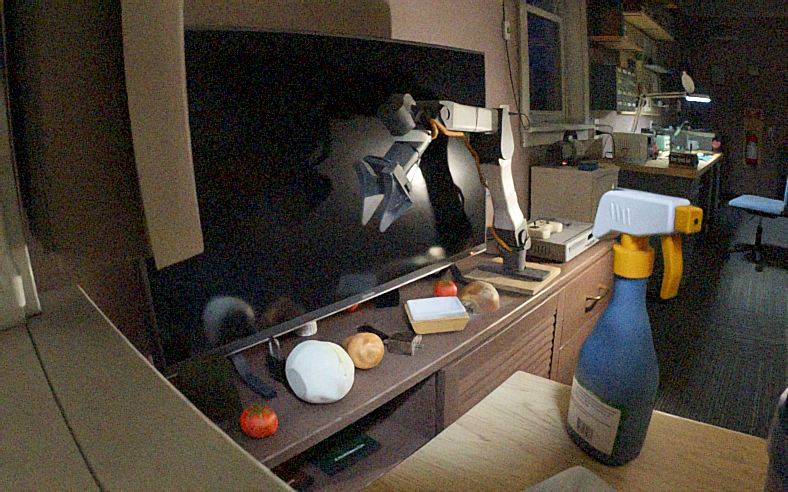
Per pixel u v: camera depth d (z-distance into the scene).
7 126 0.255
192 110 0.707
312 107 0.881
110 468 0.152
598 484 0.280
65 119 0.222
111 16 0.221
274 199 0.853
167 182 0.243
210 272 0.777
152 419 0.187
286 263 0.893
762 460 0.319
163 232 0.244
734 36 4.755
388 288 1.118
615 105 2.407
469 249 1.347
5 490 0.132
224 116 0.751
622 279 0.342
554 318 1.325
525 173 2.013
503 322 1.096
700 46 5.108
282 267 0.888
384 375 0.869
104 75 0.228
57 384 0.206
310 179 0.906
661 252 2.393
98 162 0.238
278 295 0.890
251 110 0.787
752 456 0.326
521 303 1.168
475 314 1.114
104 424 0.179
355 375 0.871
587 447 0.372
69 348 0.246
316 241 0.940
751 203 2.827
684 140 3.770
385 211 0.897
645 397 0.333
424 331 1.021
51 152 0.222
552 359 1.359
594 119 2.561
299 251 0.912
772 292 2.428
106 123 0.236
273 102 0.817
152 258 0.695
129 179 0.250
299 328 1.028
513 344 1.145
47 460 0.150
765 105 4.711
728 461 0.328
